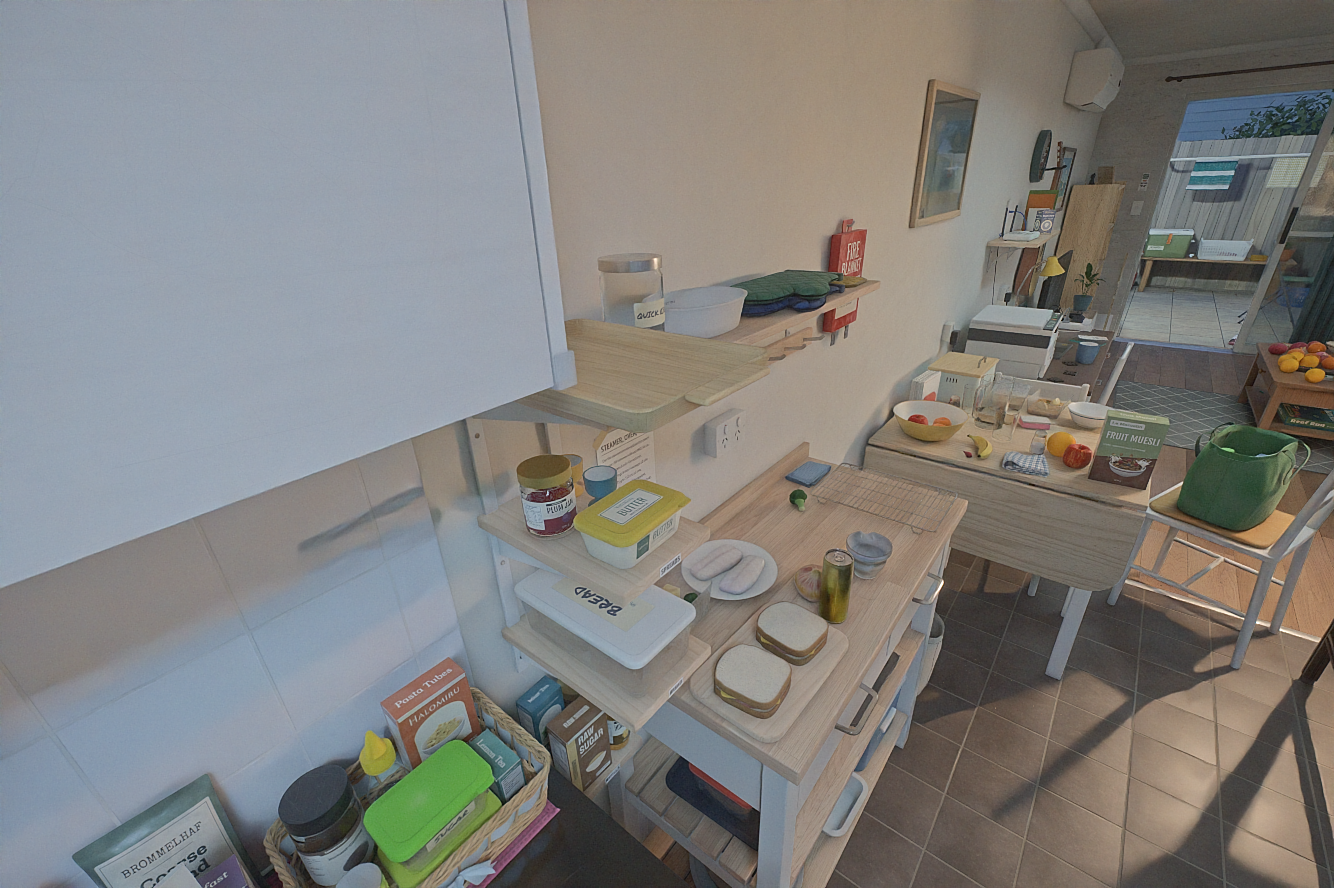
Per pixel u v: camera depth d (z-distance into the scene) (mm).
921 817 1573
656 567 680
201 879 545
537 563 777
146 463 258
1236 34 4039
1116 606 2285
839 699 891
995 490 1811
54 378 229
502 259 374
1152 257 7438
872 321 1843
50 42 207
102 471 247
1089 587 1737
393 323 329
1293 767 1660
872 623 1038
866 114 1442
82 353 233
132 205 234
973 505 1873
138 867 546
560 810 731
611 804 1259
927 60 1665
